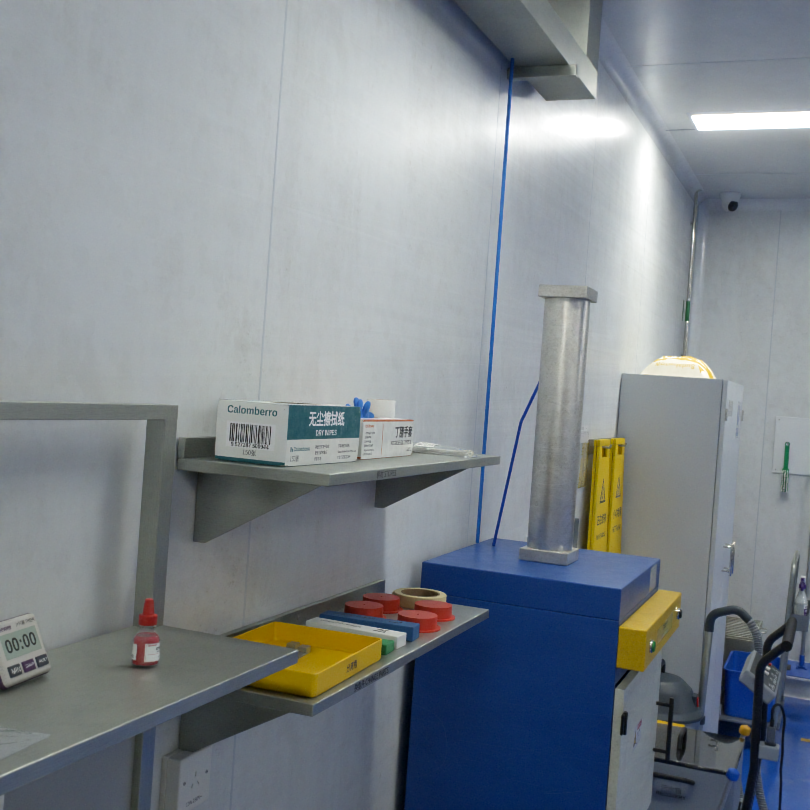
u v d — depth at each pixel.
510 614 2.368
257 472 1.509
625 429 4.637
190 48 1.523
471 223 2.692
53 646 1.342
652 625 2.324
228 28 1.609
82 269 1.342
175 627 1.448
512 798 2.360
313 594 2.012
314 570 2.009
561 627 2.324
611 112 4.099
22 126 1.229
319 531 2.017
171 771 1.576
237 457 1.556
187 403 1.579
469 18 2.573
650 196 5.002
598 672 2.292
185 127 1.525
